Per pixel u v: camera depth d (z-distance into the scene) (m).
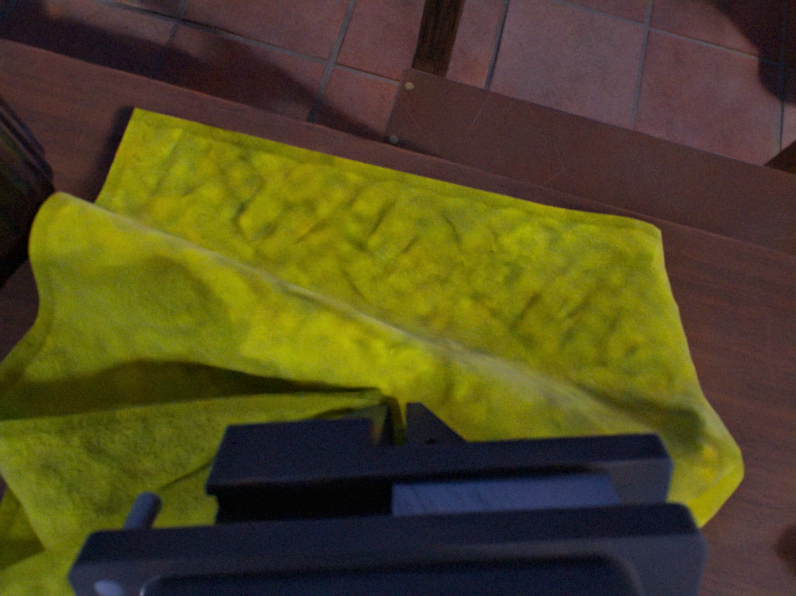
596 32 1.211
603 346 0.206
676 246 0.233
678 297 0.226
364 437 0.125
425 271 0.215
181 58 1.094
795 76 1.231
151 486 0.170
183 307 0.175
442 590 0.099
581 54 1.191
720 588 0.198
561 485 0.114
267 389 0.188
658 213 0.578
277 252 0.211
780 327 0.227
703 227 0.578
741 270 0.232
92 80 0.227
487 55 1.166
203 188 0.216
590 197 0.575
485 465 0.116
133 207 0.210
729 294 0.229
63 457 0.163
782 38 1.260
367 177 0.224
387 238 0.218
